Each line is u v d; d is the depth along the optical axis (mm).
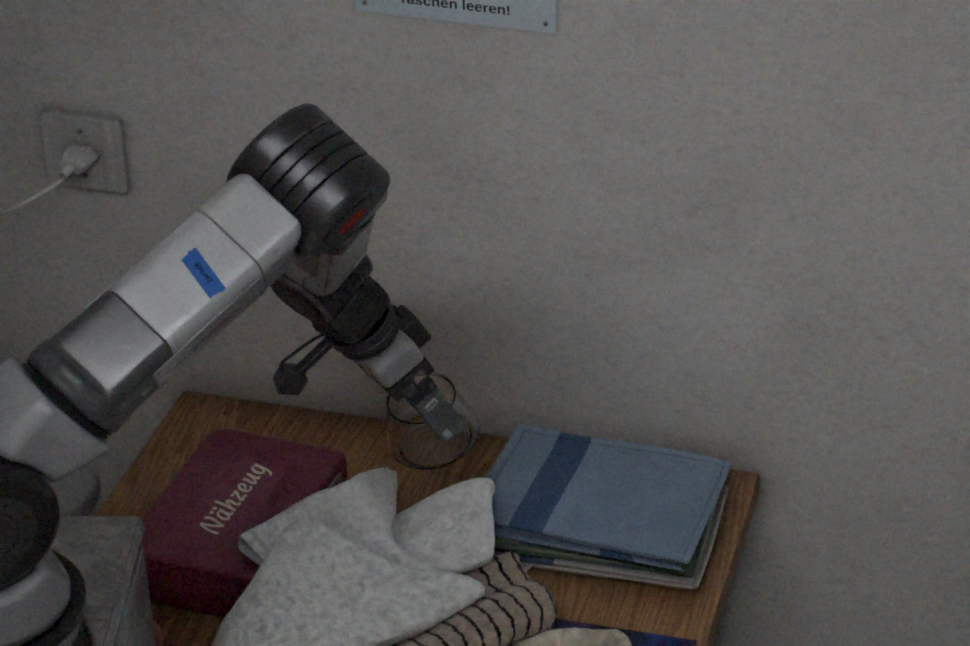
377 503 2333
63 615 1914
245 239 1887
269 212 1894
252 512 2366
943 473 2504
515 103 2373
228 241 1885
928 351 2428
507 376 2553
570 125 2374
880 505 2543
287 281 2216
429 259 2494
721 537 2453
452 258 2487
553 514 2387
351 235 2052
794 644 2668
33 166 2534
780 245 2398
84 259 2586
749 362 2480
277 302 2563
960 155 2303
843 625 2640
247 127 2453
